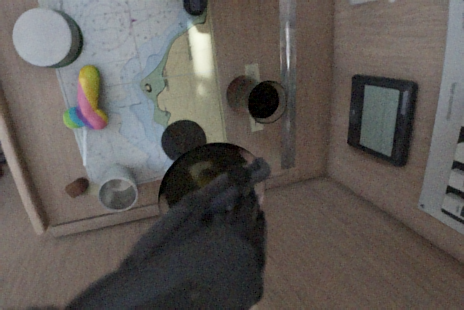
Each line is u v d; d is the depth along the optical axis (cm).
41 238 40.2
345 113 45.2
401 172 36.6
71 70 33.4
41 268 34.0
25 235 41.0
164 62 36.9
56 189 37.7
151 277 10.2
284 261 33.4
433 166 30.7
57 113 34.5
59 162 36.6
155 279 10.2
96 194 39.9
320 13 41.9
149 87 37.4
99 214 41.1
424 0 28.1
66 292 30.2
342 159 48.3
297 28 41.5
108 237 39.9
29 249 37.7
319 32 42.9
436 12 27.1
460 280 27.6
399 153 34.6
